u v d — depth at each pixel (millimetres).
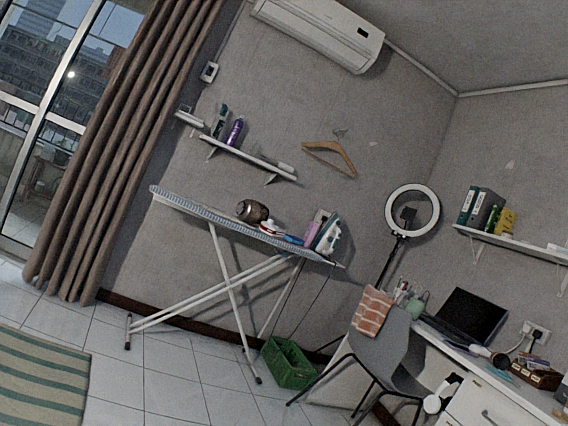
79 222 1693
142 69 1709
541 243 1300
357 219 2169
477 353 1102
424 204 2190
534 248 1180
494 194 1551
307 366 1869
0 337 1210
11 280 1679
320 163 2090
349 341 1509
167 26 1672
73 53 1873
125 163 1725
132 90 1698
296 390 1755
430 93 2186
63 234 1804
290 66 2007
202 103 1948
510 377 887
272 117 2017
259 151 2022
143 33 1693
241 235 2052
